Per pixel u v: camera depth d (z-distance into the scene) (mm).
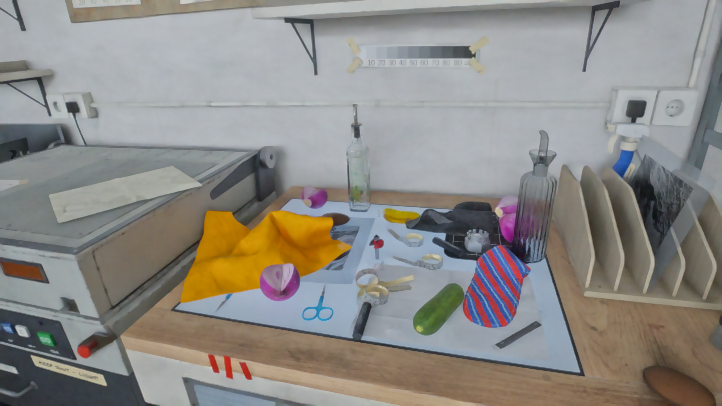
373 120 1135
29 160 1166
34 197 861
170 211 810
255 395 590
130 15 1188
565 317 621
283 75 1152
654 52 894
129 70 1283
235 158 1081
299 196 1149
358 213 1023
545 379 513
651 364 525
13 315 725
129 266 715
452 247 808
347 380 528
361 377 531
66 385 821
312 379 544
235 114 1244
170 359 615
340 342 594
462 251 797
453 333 601
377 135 1150
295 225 845
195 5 1122
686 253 680
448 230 875
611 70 931
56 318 692
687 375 481
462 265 776
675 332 577
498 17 951
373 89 1100
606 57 924
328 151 1211
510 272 725
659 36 879
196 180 922
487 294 678
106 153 1189
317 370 545
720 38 849
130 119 1360
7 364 860
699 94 902
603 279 690
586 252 676
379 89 1096
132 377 737
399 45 1035
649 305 637
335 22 1055
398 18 1011
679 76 899
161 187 881
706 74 883
